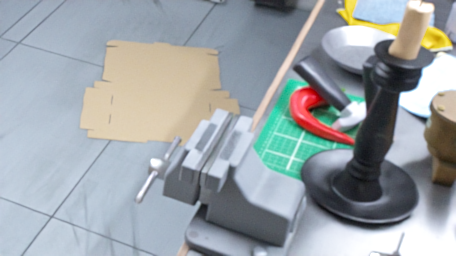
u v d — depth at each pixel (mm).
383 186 1149
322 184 1152
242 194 1020
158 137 2709
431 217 1104
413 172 1182
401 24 978
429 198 1135
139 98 2892
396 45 992
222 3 3488
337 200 1125
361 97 1333
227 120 1076
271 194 1033
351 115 1249
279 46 3195
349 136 1247
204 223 1074
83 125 2762
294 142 1234
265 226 1029
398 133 1258
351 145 1228
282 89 1358
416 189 1130
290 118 1285
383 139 1064
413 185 1138
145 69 3045
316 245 1060
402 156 1212
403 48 988
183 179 1012
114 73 3022
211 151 1024
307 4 3423
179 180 1061
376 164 1092
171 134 2722
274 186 1046
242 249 1035
